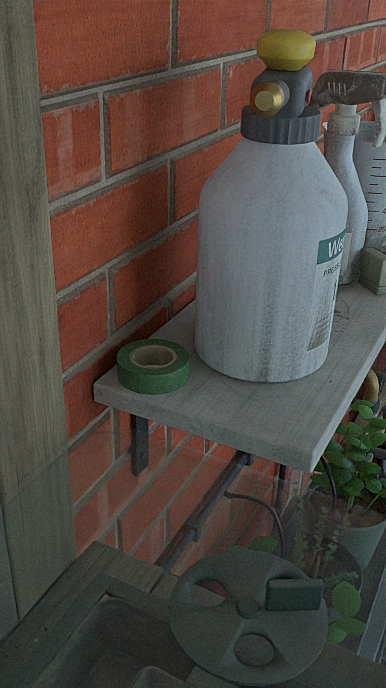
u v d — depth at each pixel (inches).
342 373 23.96
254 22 27.52
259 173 20.48
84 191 20.16
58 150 18.39
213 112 26.21
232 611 10.03
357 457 38.62
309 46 19.27
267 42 19.24
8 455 16.48
